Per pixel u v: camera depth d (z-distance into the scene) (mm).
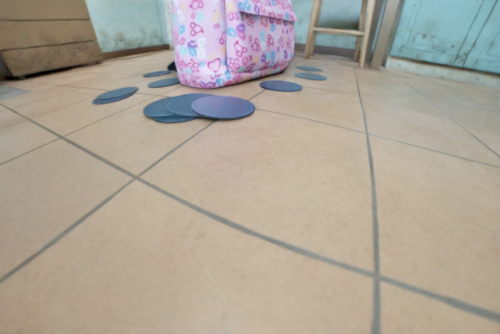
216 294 87
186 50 359
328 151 198
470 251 98
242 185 156
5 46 731
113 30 1512
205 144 208
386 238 111
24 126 270
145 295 84
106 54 1524
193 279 93
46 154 193
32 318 69
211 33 338
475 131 263
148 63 928
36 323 68
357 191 149
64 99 408
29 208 125
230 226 123
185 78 403
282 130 236
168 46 2050
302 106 311
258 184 157
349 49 1333
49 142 218
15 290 78
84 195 140
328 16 1275
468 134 251
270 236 117
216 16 319
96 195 141
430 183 154
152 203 137
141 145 208
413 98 418
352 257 103
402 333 69
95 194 142
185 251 107
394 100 385
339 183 157
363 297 84
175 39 370
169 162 181
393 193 145
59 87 556
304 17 1352
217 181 160
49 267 90
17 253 94
